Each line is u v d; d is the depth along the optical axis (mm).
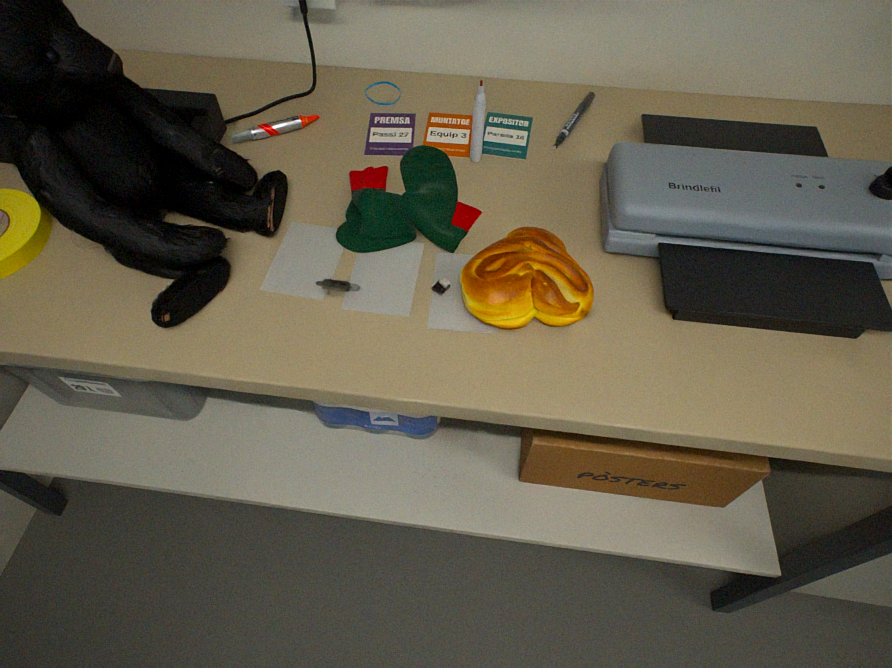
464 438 1195
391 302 669
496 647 1256
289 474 1151
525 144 832
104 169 619
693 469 970
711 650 1253
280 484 1140
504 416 596
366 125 859
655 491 1070
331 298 672
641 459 966
